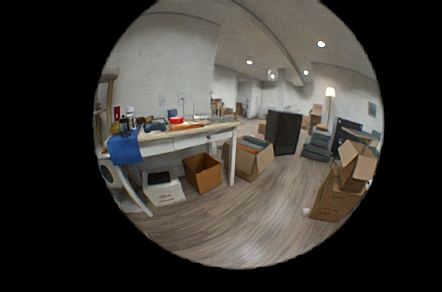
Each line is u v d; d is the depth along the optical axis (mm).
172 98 884
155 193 477
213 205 722
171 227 321
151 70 625
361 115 1092
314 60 1842
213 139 755
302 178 1082
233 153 948
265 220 559
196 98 1093
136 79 523
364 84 784
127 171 389
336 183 408
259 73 4461
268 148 1237
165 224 319
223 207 715
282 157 1717
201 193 824
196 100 1098
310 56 1732
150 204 441
